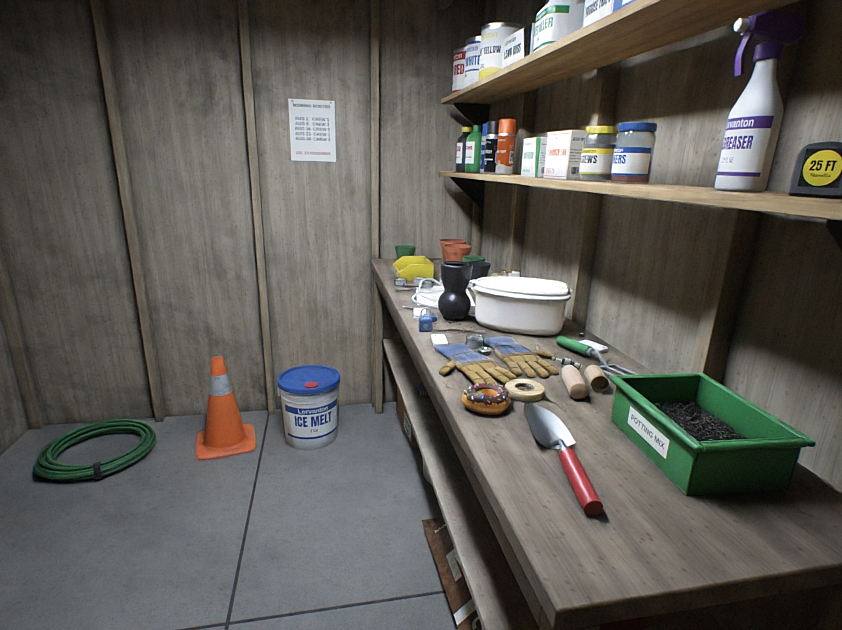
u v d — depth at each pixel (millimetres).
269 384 2689
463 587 1524
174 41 2173
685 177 1177
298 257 2565
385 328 2781
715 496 762
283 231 2511
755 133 770
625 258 1421
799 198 640
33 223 2279
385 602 1590
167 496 2057
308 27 2259
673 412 966
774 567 628
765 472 766
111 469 2168
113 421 2489
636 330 1382
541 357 1302
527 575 639
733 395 892
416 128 2487
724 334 1053
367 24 2302
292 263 2569
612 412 976
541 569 614
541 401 1056
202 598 1585
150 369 2536
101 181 2282
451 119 2507
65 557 1730
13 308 2344
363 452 2411
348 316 2717
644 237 1334
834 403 850
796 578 625
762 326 985
